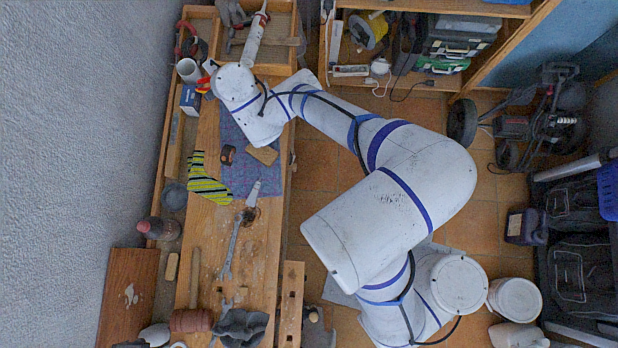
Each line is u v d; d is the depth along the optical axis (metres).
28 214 0.739
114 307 1.059
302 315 1.211
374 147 0.575
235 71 0.884
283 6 1.387
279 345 1.159
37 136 0.755
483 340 1.955
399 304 0.607
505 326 1.891
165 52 1.360
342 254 0.444
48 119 0.784
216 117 1.331
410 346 0.884
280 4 1.376
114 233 1.084
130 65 1.115
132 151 1.162
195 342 1.161
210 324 1.127
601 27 1.598
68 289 0.875
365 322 0.880
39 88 0.752
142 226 1.046
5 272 0.689
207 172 1.285
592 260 1.659
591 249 1.681
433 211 0.465
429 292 0.933
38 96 0.751
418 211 0.459
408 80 2.063
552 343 1.832
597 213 1.670
